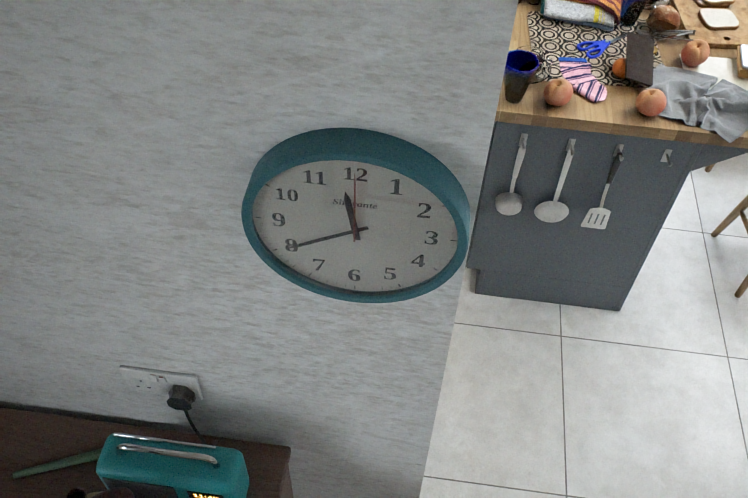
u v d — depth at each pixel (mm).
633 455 2412
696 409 2525
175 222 1021
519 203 2336
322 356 1250
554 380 2580
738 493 2341
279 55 780
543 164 2256
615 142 2153
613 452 2416
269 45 772
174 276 1123
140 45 794
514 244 2558
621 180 2265
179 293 1158
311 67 787
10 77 854
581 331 2714
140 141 907
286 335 1213
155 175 952
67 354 1364
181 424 1539
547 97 2080
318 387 1337
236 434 1542
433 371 1240
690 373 2614
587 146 2179
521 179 2316
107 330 1277
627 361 2638
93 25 782
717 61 2274
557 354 2648
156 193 979
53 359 1387
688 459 2409
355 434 1467
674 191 2271
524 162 2260
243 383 1362
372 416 1397
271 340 1231
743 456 2421
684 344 2691
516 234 2517
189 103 849
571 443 2432
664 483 2355
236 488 1321
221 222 1008
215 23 760
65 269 1147
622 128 2086
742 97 2116
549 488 2333
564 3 2366
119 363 1365
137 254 1092
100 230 1058
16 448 1490
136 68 819
